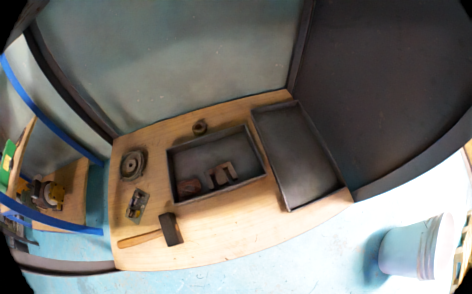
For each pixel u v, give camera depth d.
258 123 0.597
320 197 0.442
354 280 0.390
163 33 0.367
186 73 0.527
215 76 0.586
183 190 0.450
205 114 0.633
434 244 0.146
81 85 0.342
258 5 0.380
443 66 0.089
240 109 0.643
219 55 0.511
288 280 0.442
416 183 0.581
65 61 0.232
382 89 0.280
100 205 0.581
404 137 0.247
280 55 0.585
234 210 0.437
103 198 0.604
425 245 0.186
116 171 0.499
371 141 0.365
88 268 0.187
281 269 0.471
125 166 0.485
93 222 0.522
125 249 0.346
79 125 0.460
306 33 0.431
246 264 0.489
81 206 0.440
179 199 0.450
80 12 0.154
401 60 0.193
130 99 0.512
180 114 0.693
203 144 0.554
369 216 0.543
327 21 0.357
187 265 0.345
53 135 0.387
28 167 0.332
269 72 0.652
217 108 0.649
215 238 0.393
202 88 0.615
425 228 0.232
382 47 0.228
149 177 0.490
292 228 0.402
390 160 0.303
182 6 0.317
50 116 0.317
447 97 0.103
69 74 0.277
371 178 0.386
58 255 0.306
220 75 0.590
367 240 0.483
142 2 0.253
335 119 0.509
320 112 0.587
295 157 0.519
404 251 0.280
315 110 0.616
